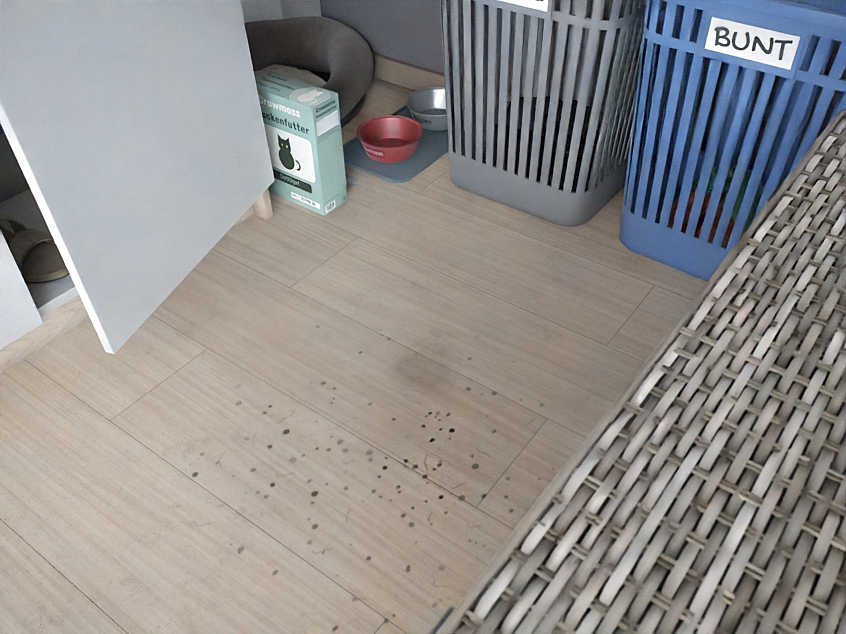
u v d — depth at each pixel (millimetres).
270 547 987
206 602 932
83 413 1162
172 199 1209
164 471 1079
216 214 1334
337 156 1509
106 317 1129
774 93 1462
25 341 1239
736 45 1103
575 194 1451
